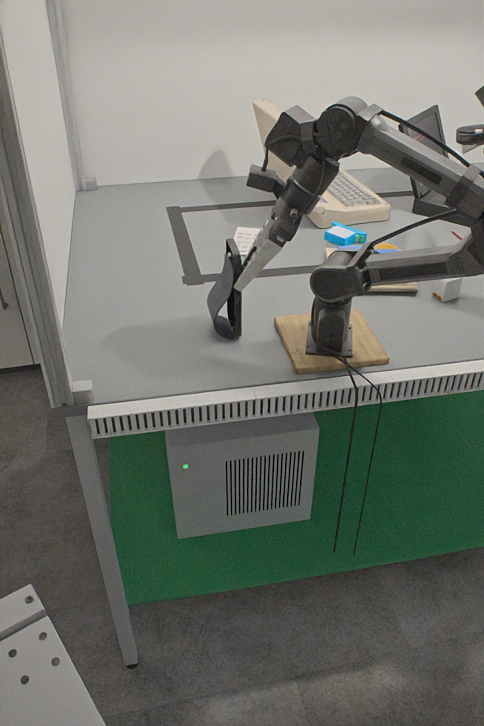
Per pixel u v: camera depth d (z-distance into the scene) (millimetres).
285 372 1030
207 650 1517
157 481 1668
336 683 1450
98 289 1254
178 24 1522
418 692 1430
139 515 1574
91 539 1788
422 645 1526
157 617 1589
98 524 1146
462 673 1466
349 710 1398
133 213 1569
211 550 1488
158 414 963
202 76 1607
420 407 1918
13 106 695
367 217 1510
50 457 2056
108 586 1265
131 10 1484
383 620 1582
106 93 1587
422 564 1719
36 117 1081
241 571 1440
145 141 1679
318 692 1432
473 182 817
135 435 1814
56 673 619
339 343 1031
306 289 1254
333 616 1592
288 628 1565
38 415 2228
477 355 1070
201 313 1179
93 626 1566
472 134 1091
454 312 1185
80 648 1518
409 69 1694
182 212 1573
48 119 1251
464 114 1801
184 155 1722
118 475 1685
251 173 924
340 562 1460
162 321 1156
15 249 792
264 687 1442
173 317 1168
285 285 1267
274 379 1014
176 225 1507
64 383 931
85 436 1014
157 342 1100
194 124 1677
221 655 1506
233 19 1539
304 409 1019
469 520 1560
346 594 1644
